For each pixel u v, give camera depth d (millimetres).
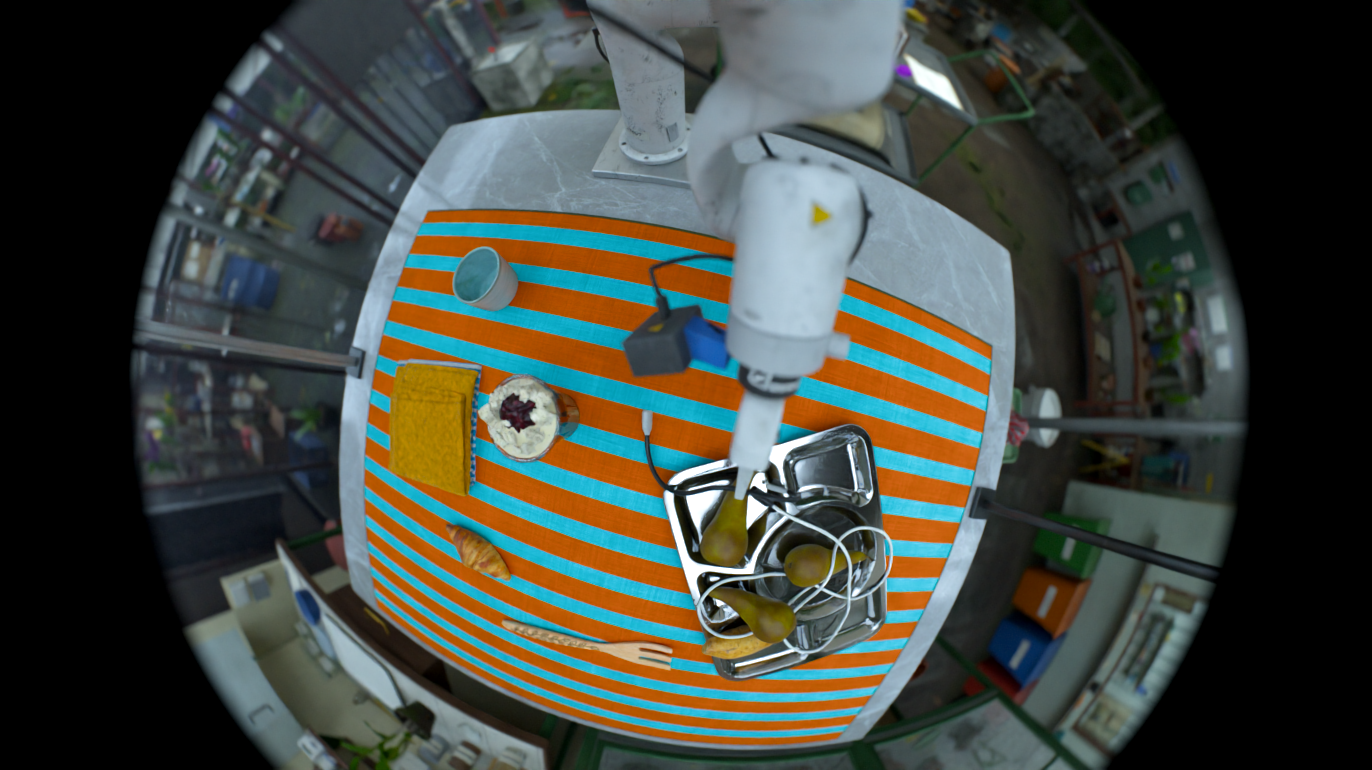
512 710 745
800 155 441
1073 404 1246
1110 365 1255
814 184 134
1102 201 1115
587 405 425
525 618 413
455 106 1154
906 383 425
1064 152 1161
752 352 205
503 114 1327
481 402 426
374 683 376
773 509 412
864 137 950
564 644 399
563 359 427
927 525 416
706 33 1349
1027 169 1323
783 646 408
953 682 1176
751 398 234
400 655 444
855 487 418
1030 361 1256
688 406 425
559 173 441
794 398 425
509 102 1264
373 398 427
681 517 404
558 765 532
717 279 431
